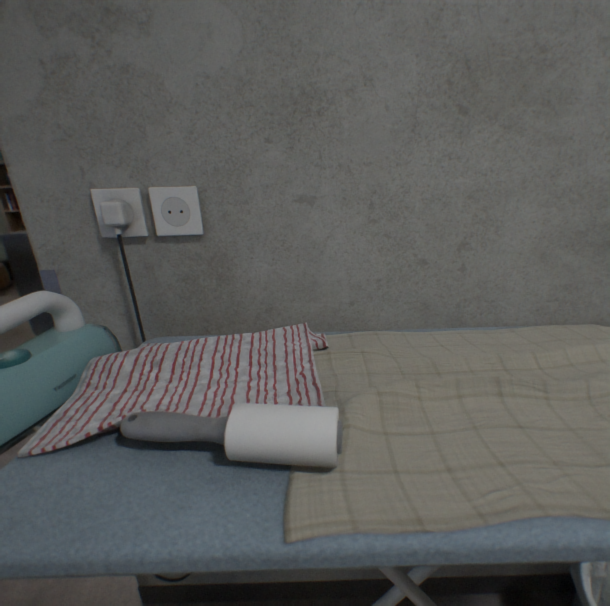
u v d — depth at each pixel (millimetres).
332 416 281
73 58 485
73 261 587
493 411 357
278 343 498
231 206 558
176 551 229
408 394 364
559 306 625
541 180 549
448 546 229
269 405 302
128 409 374
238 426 282
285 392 390
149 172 538
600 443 309
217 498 266
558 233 579
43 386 388
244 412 292
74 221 564
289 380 407
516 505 251
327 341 537
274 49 484
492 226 573
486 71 496
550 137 527
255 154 531
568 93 506
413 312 626
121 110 508
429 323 634
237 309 621
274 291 610
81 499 268
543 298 619
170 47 482
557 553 229
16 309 385
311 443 270
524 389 375
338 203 558
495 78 499
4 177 4303
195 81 496
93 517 253
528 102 510
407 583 474
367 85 500
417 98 507
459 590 900
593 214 568
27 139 520
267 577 880
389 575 461
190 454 312
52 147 525
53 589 947
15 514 257
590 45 486
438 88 502
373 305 621
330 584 886
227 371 441
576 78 500
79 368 437
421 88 502
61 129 516
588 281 609
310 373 399
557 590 904
